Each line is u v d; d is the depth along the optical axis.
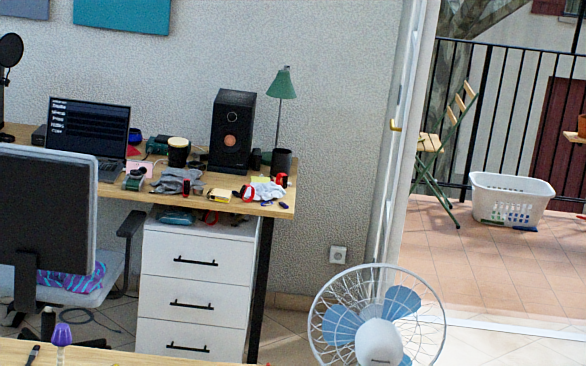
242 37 4.073
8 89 4.171
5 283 3.344
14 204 3.145
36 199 3.131
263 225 3.602
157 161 3.888
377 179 4.286
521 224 5.879
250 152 4.046
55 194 3.118
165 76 4.135
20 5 4.020
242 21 4.052
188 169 3.840
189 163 3.851
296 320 4.362
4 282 3.349
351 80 4.119
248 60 4.103
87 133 3.766
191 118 4.191
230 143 3.817
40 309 3.333
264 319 4.333
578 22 5.849
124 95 4.166
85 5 4.013
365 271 4.428
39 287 3.340
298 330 4.272
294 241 4.360
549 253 5.547
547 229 5.932
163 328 3.748
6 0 4.015
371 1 4.012
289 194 3.700
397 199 3.623
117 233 3.345
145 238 3.630
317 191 4.282
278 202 3.600
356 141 4.204
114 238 4.378
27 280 3.224
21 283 3.230
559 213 6.252
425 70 3.464
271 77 4.124
